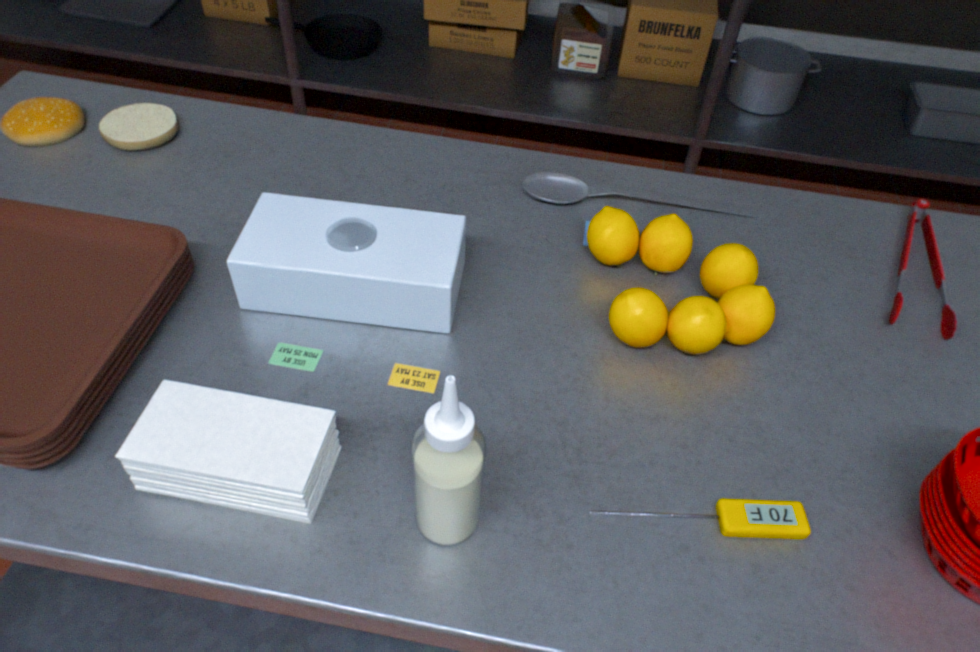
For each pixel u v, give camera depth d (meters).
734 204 1.010
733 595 0.644
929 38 2.643
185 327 0.815
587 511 0.690
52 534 0.648
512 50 2.519
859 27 2.656
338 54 2.437
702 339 0.779
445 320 0.812
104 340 0.751
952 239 0.992
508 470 0.715
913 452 0.756
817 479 0.728
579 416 0.763
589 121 2.304
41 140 1.010
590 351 0.824
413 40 2.589
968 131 2.298
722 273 0.839
